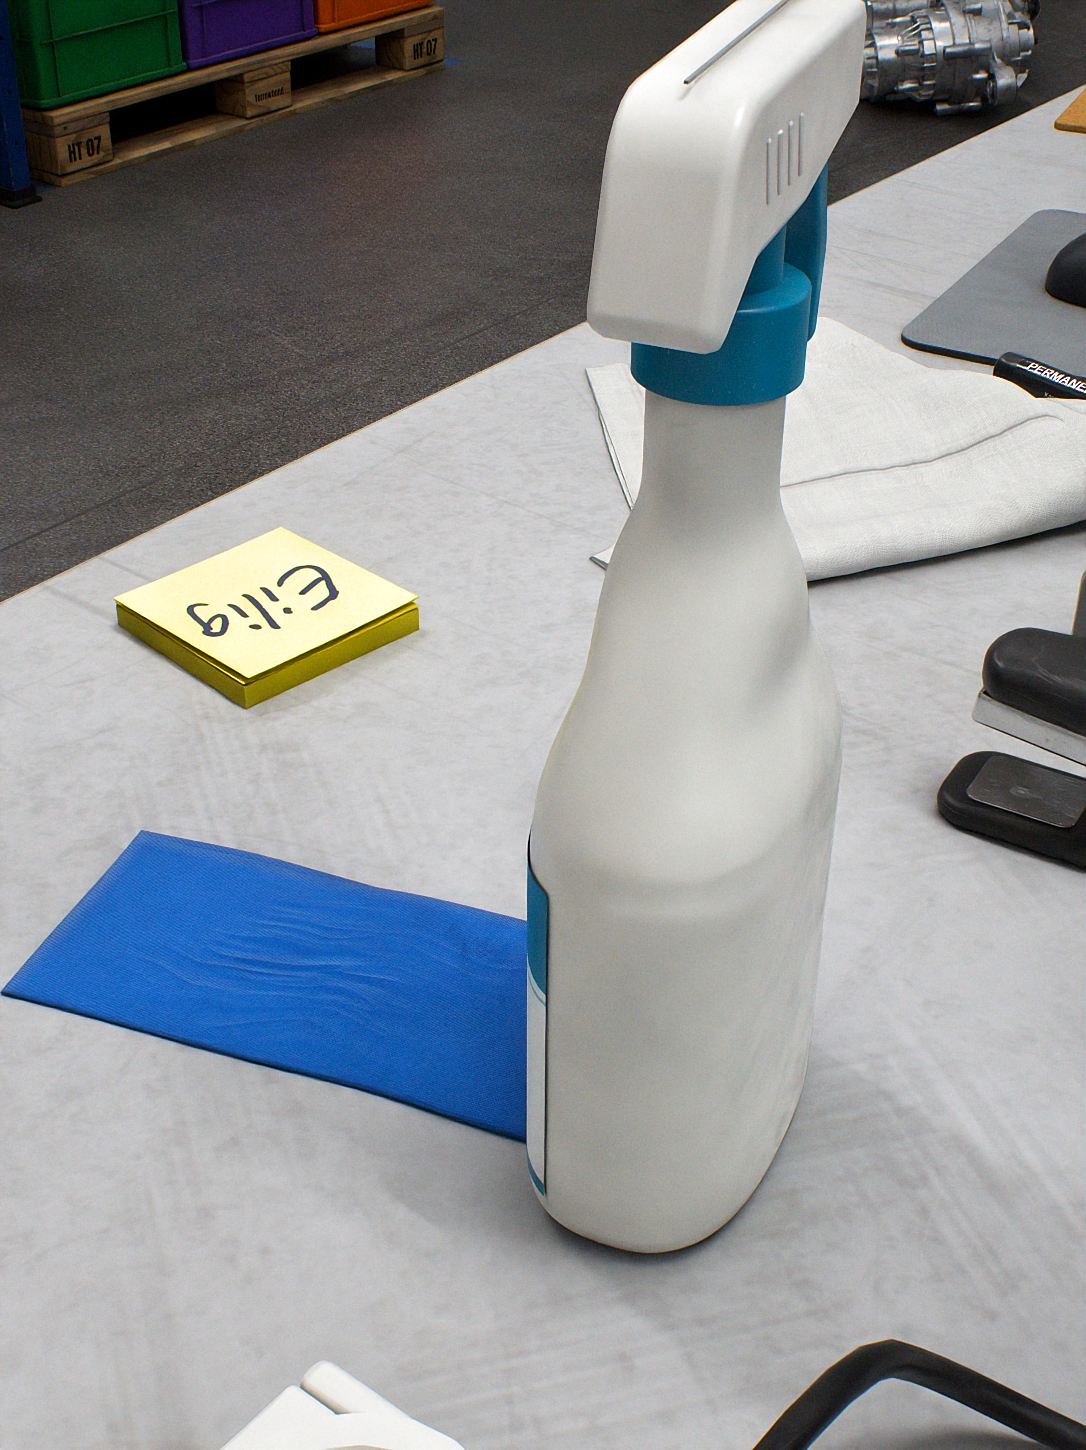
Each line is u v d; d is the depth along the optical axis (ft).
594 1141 1.353
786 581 1.221
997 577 2.304
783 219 1.097
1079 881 1.802
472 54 15.484
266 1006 1.642
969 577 2.304
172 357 10.056
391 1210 1.455
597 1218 1.395
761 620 1.207
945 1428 1.291
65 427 9.306
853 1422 1.296
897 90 13.771
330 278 11.065
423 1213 1.453
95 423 9.346
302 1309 1.375
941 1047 1.610
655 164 1.012
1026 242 3.295
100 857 1.828
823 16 1.122
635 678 1.210
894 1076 1.580
